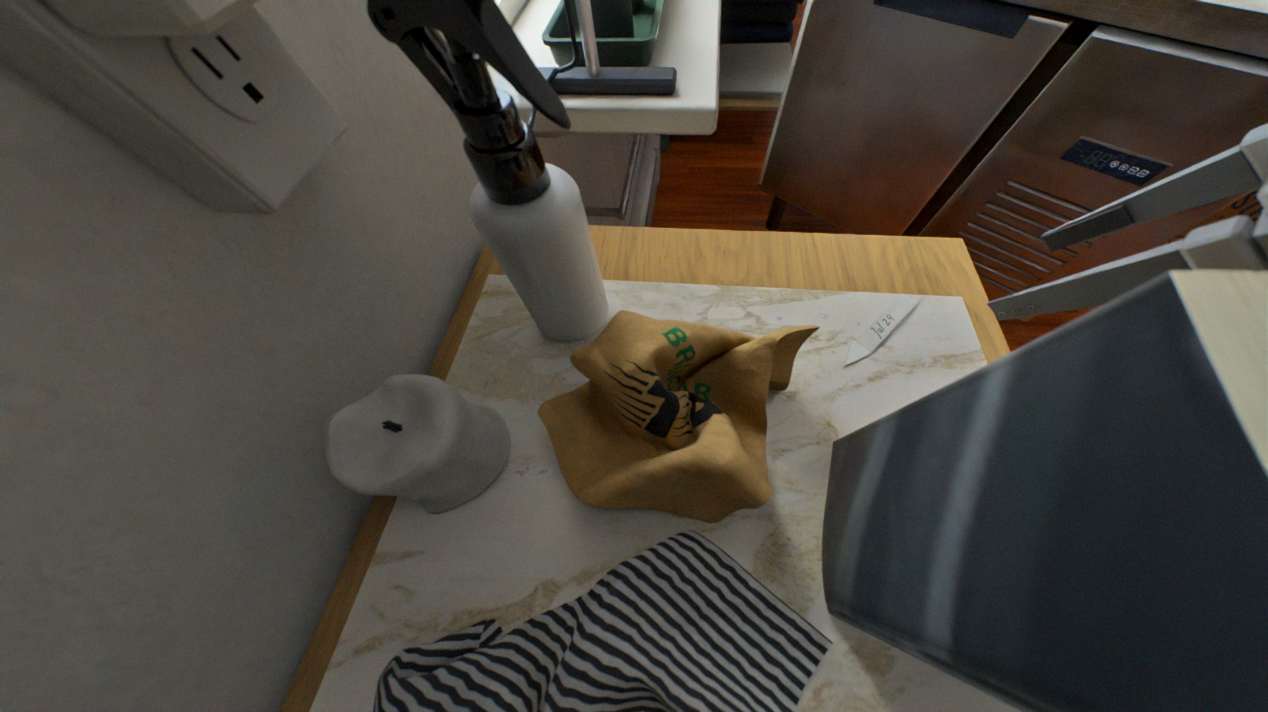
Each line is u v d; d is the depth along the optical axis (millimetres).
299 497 200
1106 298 152
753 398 224
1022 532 97
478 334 291
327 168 202
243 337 169
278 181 150
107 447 131
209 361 157
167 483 147
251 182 141
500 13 122
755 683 176
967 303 287
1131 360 82
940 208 953
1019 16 639
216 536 164
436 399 185
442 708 164
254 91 141
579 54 314
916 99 797
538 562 212
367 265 232
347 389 224
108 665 135
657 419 204
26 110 110
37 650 119
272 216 177
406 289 266
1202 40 528
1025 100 720
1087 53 605
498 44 123
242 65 135
